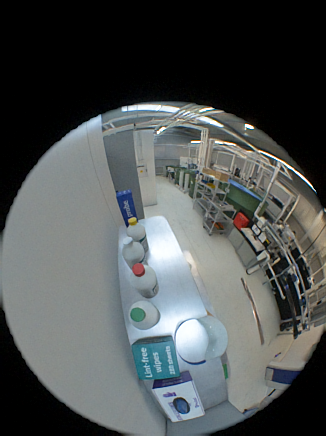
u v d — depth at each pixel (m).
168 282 0.386
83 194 0.167
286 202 1.249
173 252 0.450
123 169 0.466
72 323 0.100
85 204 0.186
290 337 0.934
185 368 0.239
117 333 0.236
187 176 3.144
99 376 0.085
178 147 3.803
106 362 0.129
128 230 0.336
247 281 1.903
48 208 0.063
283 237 1.247
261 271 2.018
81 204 0.166
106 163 0.297
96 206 0.257
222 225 2.398
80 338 0.102
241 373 0.945
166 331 0.306
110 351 0.164
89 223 0.215
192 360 0.253
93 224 0.239
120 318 0.296
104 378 0.091
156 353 0.210
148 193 2.779
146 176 2.141
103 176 0.292
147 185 2.505
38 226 0.051
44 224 0.063
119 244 0.477
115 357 0.169
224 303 1.713
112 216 0.438
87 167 0.142
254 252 1.665
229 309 1.652
